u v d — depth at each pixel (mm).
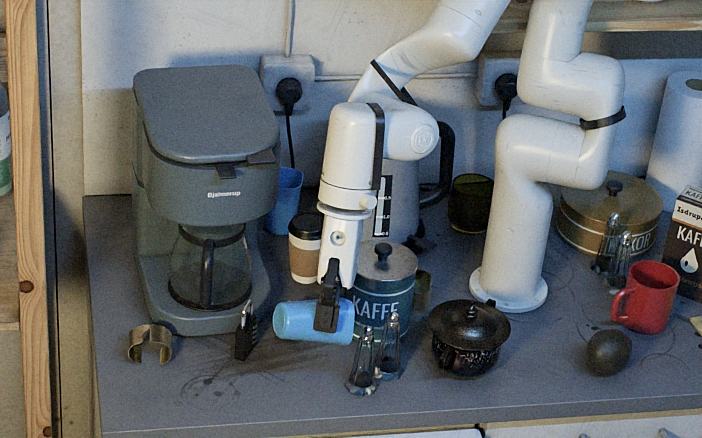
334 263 2060
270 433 2177
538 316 2424
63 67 2477
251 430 2167
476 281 2470
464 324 2238
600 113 2245
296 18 2492
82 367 2826
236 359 2272
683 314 2460
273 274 2459
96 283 2401
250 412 2178
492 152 2713
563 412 2264
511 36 2588
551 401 2253
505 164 2303
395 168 2429
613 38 2628
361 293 2274
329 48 2534
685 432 2365
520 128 2290
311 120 2605
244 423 2158
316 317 2092
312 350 2306
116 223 2542
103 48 2456
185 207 2180
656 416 2334
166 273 2370
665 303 2372
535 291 2446
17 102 1976
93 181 2591
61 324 2762
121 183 2604
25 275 2128
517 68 2576
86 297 2708
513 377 2292
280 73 2495
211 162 2141
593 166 2266
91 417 2702
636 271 2418
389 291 2263
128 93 2510
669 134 2643
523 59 2274
